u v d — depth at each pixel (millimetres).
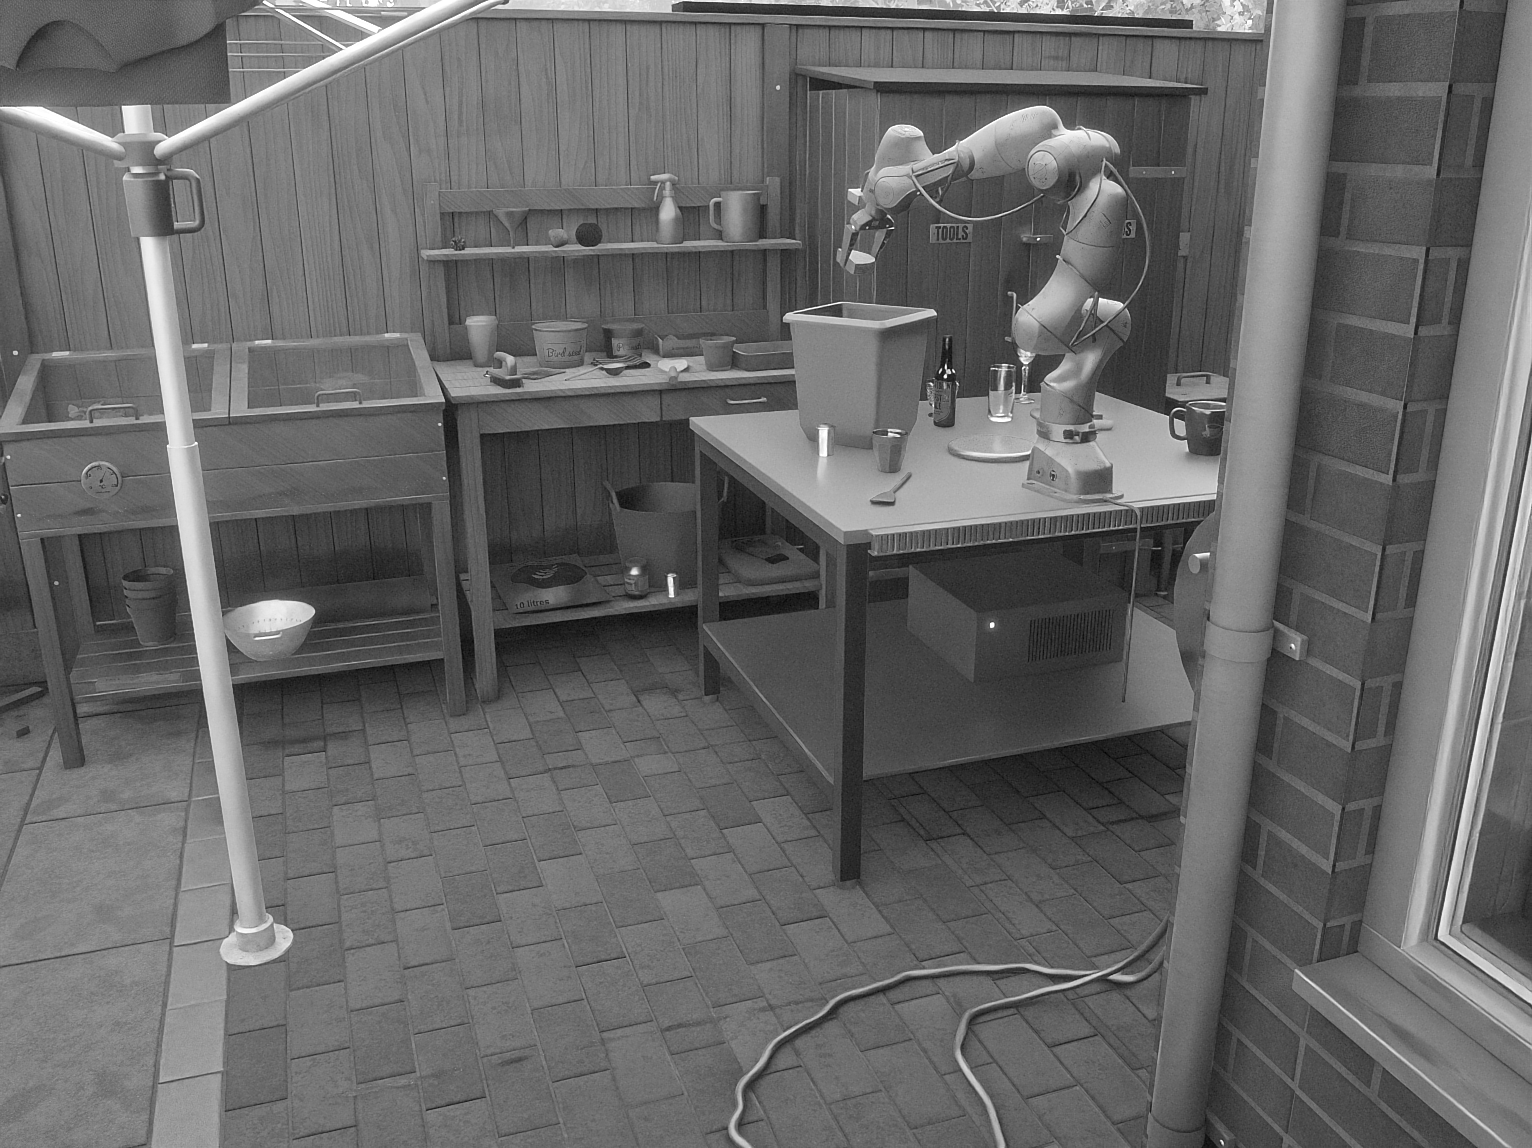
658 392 3577
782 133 4018
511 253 3704
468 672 3882
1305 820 1509
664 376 3626
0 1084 2189
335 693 3725
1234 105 4546
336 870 2850
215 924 2644
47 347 3539
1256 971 1619
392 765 3309
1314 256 1349
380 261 3766
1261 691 1509
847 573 2547
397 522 4006
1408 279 1281
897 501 2698
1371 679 1411
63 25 1435
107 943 2578
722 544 4217
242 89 3512
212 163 3550
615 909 2708
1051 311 2643
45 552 3131
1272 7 1411
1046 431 2755
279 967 2511
